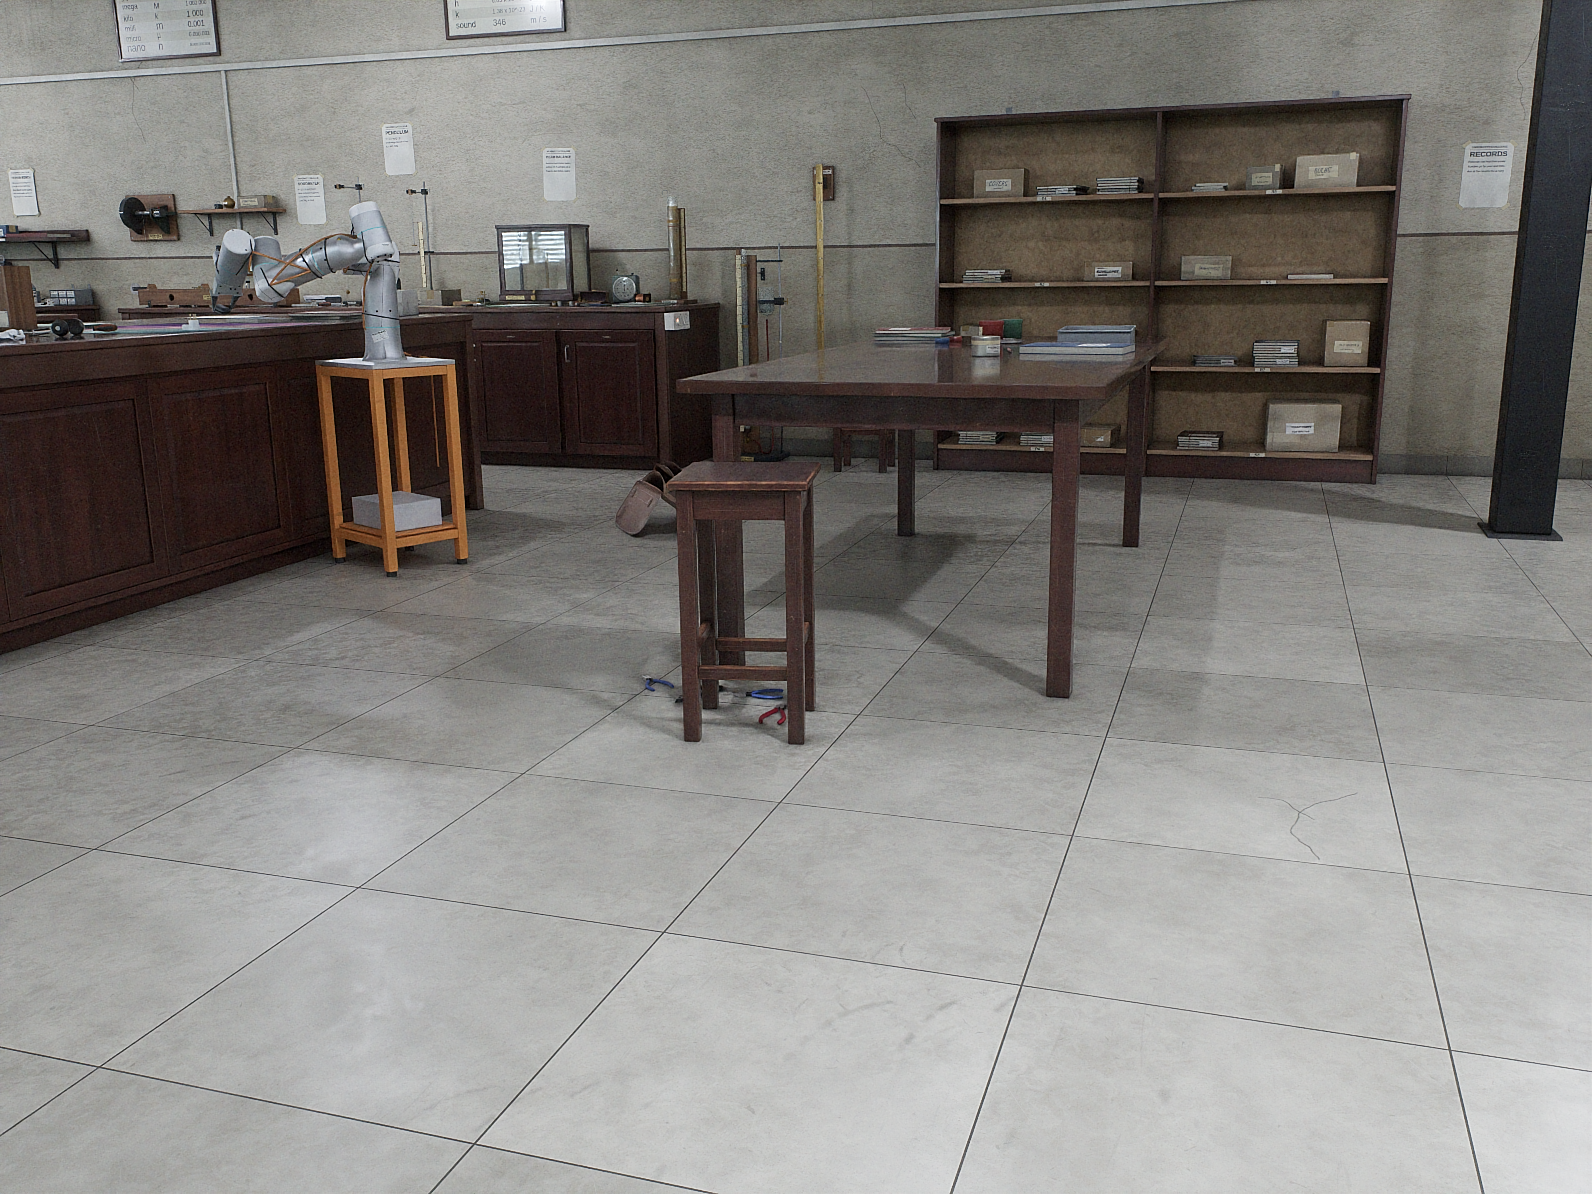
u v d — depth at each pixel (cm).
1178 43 698.3
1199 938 228.5
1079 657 390.7
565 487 705.5
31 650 413.7
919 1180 169.3
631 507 592.3
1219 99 698.0
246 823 281.8
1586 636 405.0
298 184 875.5
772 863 259.2
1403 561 507.3
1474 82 661.8
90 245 936.4
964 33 729.5
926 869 255.7
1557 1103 183.3
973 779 299.8
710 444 805.1
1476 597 452.6
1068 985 214.2
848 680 372.2
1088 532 569.7
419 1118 183.2
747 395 364.5
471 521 614.3
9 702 363.8
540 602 463.8
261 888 252.0
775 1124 180.7
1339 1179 168.7
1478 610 436.1
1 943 233.0
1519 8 649.7
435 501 520.0
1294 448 693.8
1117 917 236.1
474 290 853.0
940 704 350.9
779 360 428.1
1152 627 421.4
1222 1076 190.0
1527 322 530.9
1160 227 705.4
